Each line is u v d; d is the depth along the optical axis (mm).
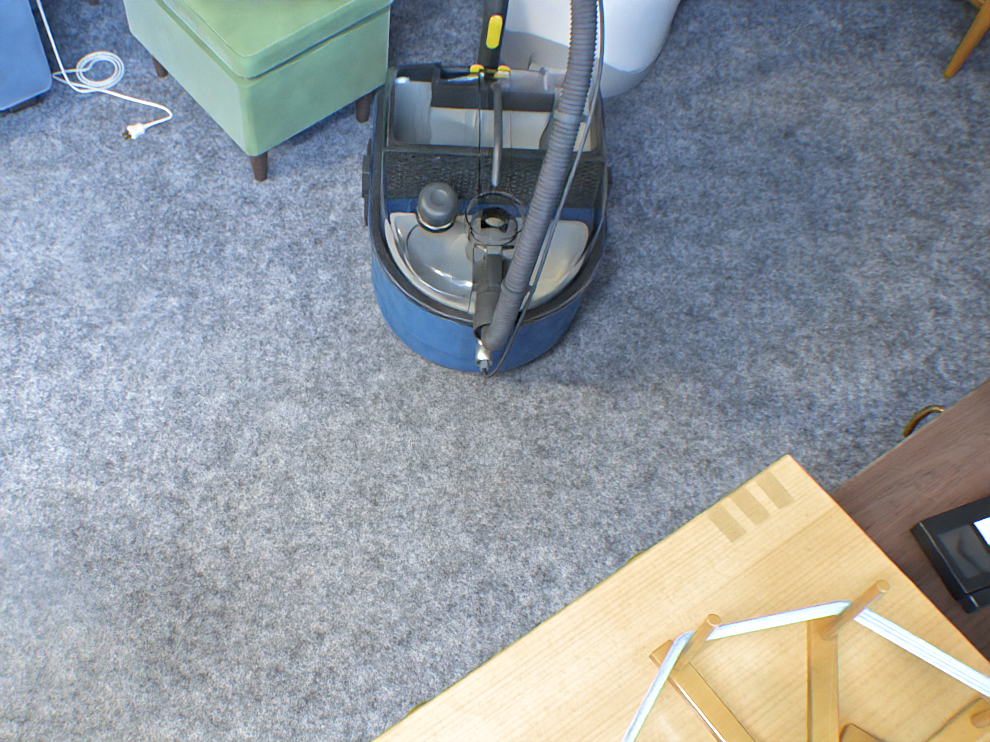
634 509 1816
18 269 2035
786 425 1896
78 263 2043
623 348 1967
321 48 1917
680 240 2086
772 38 2350
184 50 1988
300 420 1889
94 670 1676
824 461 1863
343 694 1663
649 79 2287
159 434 1873
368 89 2098
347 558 1769
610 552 1779
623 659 898
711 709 837
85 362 1940
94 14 2360
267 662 1685
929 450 1202
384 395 1915
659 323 1994
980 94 2278
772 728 872
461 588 1747
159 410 1895
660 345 1971
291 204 2116
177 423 1883
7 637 1699
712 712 836
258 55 1821
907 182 2161
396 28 2350
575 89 1237
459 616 1724
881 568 938
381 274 1783
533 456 1861
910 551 1144
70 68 2282
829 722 834
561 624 911
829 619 873
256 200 2120
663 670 806
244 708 1651
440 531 1793
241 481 1832
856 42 2347
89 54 2295
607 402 1914
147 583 1744
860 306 2018
